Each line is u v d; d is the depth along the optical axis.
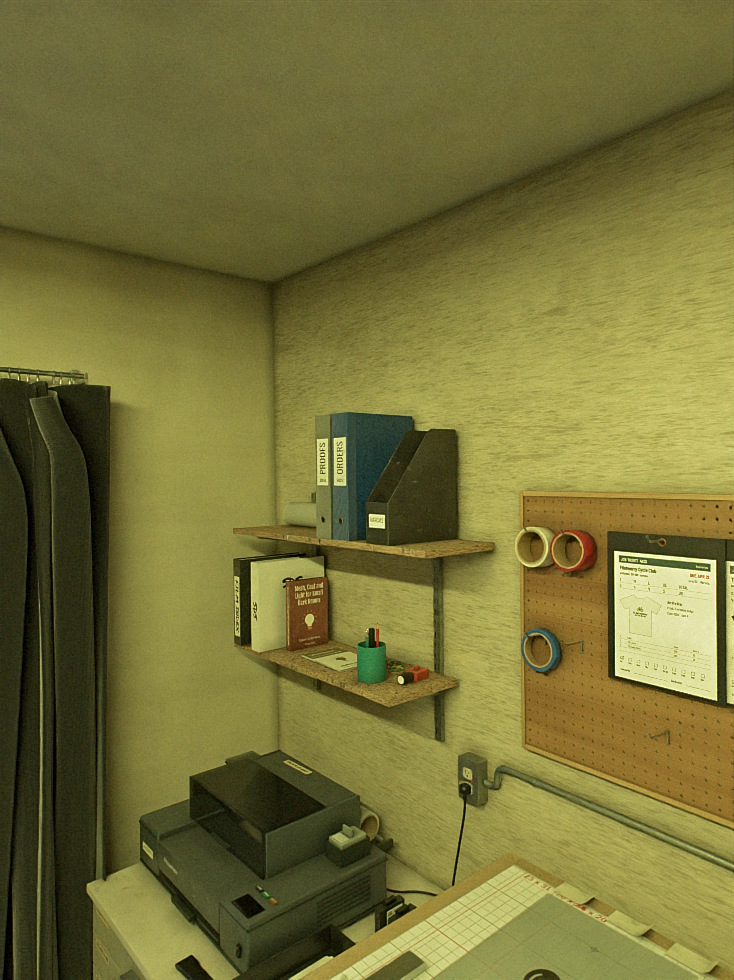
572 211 1.618
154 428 2.342
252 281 2.588
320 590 2.299
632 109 1.411
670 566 1.408
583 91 1.341
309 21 1.126
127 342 2.280
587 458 1.599
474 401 1.863
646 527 1.467
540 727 1.690
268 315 2.635
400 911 1.779
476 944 1.397
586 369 1.596
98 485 2.075
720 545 1.332
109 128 1.464
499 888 1.578
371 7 1.094
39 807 1.976
